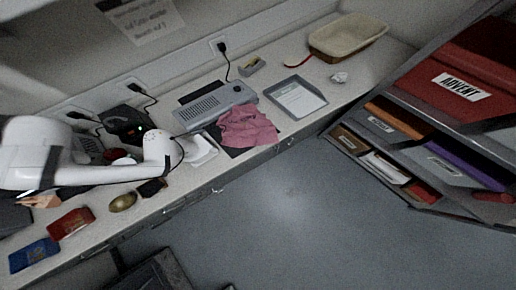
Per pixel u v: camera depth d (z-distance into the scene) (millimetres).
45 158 254
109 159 632
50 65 491
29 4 268
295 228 1306
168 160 391
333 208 1336
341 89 730
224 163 648
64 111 619
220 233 1339
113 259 1284
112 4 446
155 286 1009
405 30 765
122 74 625
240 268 1239
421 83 607
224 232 1339
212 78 819
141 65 633
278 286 1179
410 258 1174
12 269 535
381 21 729
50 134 272
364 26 783
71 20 433
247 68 796
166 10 520
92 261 1175
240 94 648
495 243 1164
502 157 551
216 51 735
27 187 241
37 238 603
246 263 1247
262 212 1371
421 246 1194
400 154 960
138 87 670
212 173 637
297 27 889
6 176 224
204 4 561
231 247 1295
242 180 1484
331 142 1446
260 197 1416
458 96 552
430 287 1107
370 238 1238
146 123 662
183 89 809
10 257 549
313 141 1564
